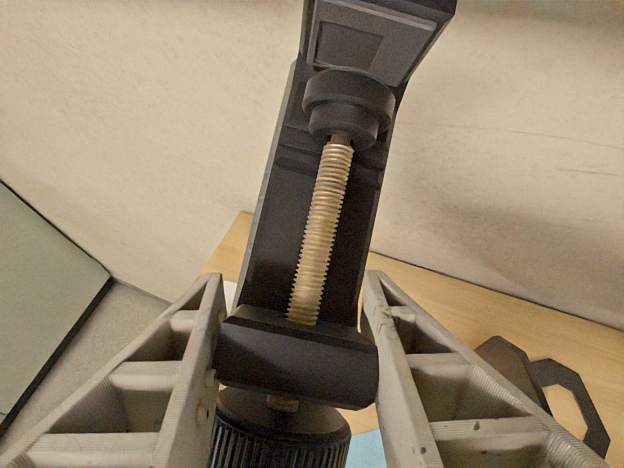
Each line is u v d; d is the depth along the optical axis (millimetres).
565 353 331
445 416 77
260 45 256
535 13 173
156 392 69
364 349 82
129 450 54
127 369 67
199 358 71
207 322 78
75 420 60
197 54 288
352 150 102
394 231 369
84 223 884
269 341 79
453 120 240
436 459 54
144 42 301
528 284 346
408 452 60
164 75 324
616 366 319
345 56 107
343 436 88
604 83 184
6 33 373
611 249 269
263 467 77
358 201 118
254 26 246
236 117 330
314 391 79
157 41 294
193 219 566
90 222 851
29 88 450
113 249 976
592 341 333
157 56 308
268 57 262
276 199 115
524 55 191
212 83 307
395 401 68
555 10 169
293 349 80
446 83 222
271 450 78
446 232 336
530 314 353
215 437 82
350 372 80
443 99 231
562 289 330
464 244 339
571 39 175
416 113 248
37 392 1205
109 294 1372
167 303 1295
